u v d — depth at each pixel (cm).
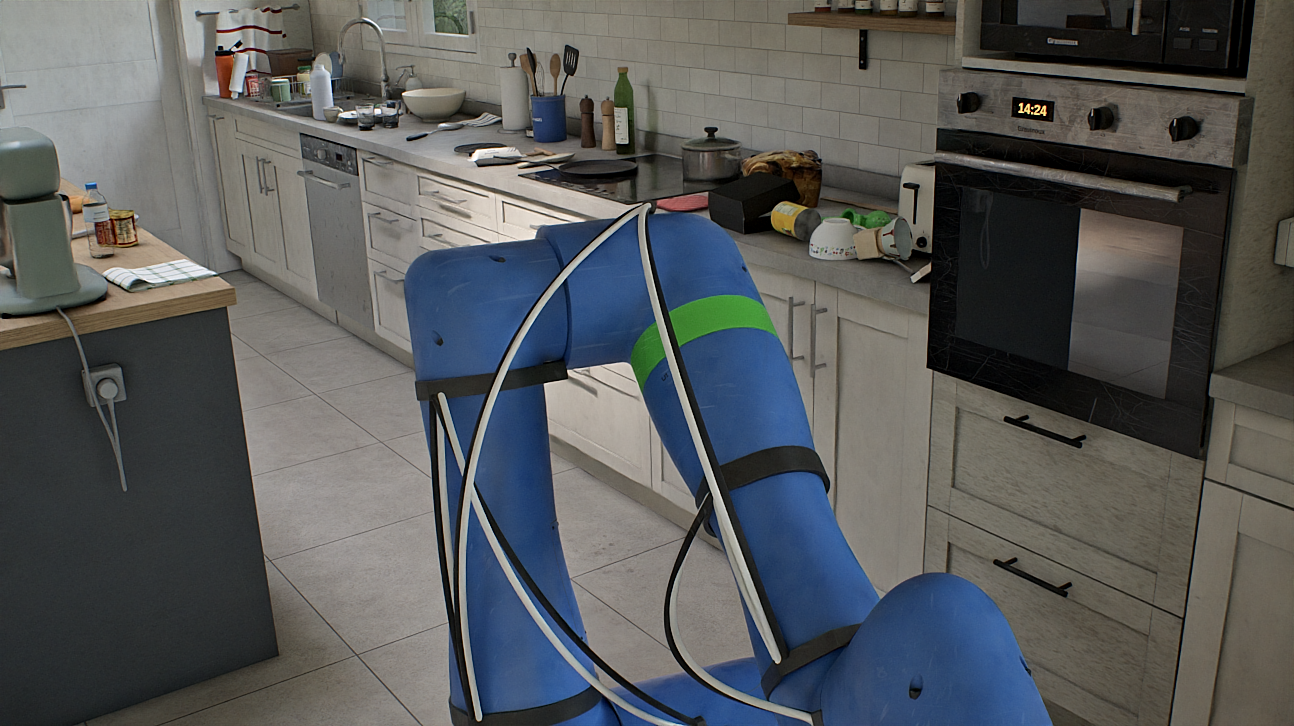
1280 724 202.2
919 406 254.7
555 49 450.7
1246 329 200.3
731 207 296.7
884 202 325.4
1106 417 214.5
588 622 304.8
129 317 253.0
